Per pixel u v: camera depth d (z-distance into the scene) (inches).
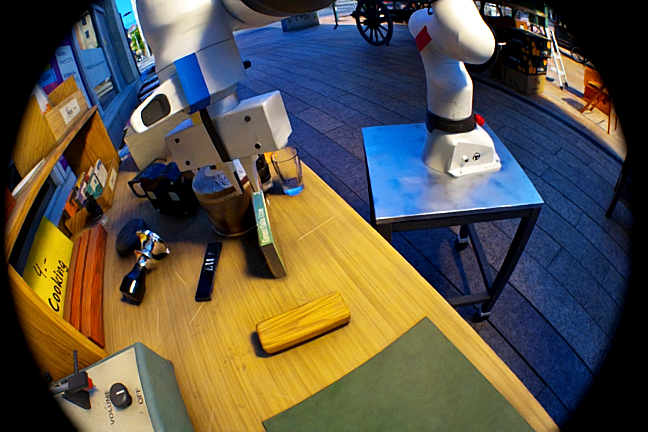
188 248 17.50
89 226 22.66
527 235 24.20
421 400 9.14
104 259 18.35
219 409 10.16
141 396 7.79
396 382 9.92
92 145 27.57
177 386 10.42
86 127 25.75
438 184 25.03
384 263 14.24
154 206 20.34
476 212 22.44
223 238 17.54
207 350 12.35
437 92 21.58
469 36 14.72
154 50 8.05
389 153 29.59
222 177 15.20
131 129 28.14
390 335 11.57
